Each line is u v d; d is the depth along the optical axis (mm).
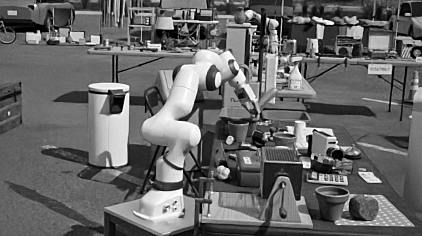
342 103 9195
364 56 8437
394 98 9818
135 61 13814
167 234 2438
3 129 6649
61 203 4517
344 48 8285
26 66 12313
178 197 2618
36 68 12056
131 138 6580
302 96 5090
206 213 2165
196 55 2829
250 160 2590
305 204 2293
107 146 5391
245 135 3312
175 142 2551
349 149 3035
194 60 2832
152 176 5250
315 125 3794
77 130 6871
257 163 2547
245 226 2102
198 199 2122
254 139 3167
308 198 2415
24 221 4146
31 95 9011
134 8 8593
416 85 9408
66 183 4985
